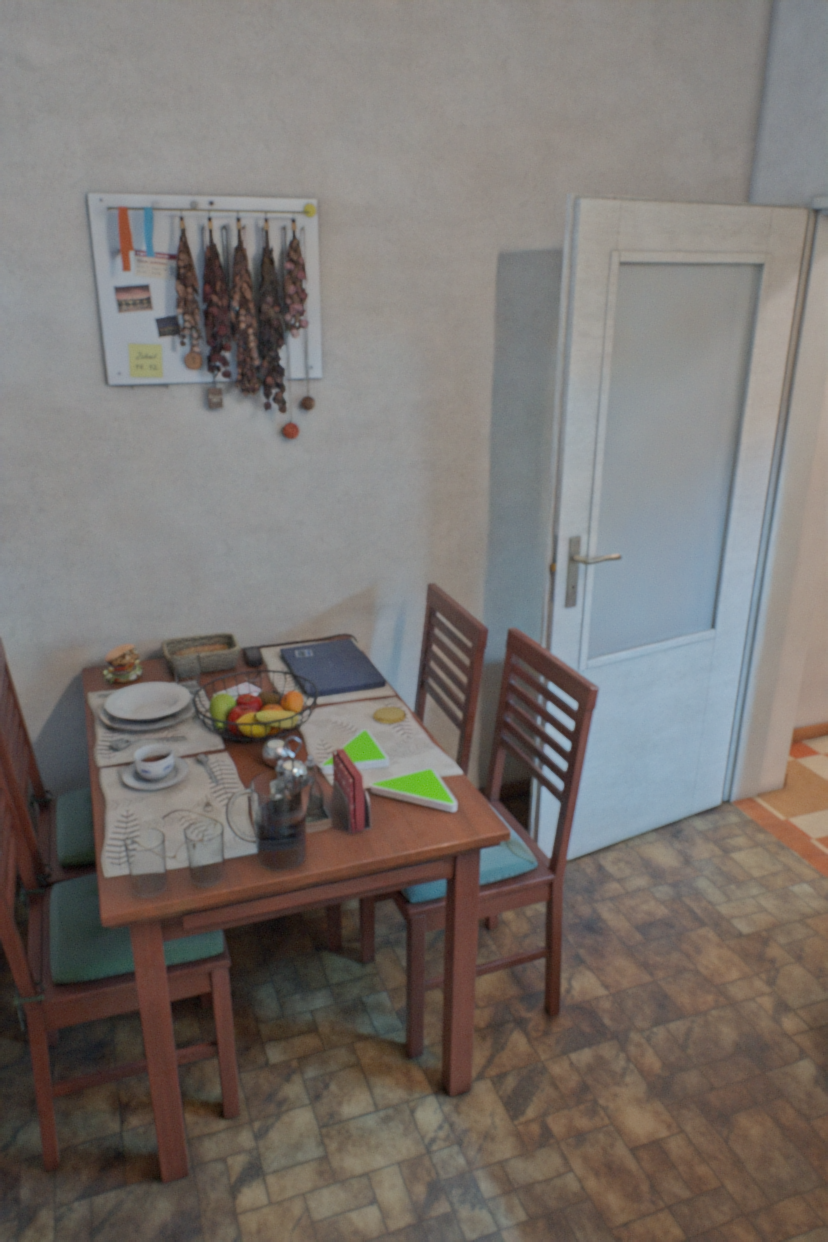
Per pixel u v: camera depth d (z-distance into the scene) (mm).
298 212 2368
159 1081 1829
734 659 3079
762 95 2760
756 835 3132
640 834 3136
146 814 1907
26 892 2099
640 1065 2222
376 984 2473
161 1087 1836
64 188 2236
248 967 2533
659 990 2454
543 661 2219
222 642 2699
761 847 3066
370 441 2718
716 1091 2152
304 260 2463
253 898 1728
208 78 2259
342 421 2669
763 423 2785
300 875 1721
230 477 2614
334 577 2828
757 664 3139
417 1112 2097
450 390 2748
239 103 2301
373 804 1948
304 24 2290
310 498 2716
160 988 1754
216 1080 2178
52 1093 1902
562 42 2514
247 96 2301
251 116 2320
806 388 2814
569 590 2602
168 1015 1782
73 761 2746
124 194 2267
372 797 1974
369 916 2490
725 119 2750
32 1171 1957
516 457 2899
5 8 2078
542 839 2893
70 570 2552
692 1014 2375
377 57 2371
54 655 2618
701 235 2439
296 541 2747
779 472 2899
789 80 2655
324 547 2784
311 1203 1891
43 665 2617
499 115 2524
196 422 2530
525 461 2914
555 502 2516
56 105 2173
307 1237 1825
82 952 1890
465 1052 2097
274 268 2402
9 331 2301
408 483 2805
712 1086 2165
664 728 3014
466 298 2669
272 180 2387
